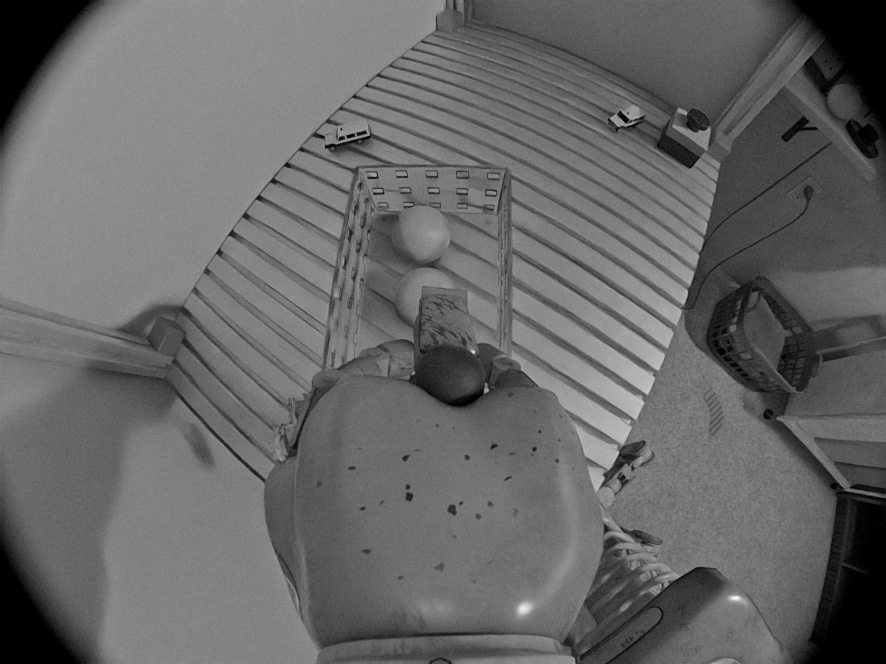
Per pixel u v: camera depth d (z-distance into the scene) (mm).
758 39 237
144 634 96
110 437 210
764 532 939
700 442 1049
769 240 802
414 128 441
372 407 69
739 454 1024
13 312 154
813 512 920
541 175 416
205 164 317
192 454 297
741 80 310
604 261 390
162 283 351
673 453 1050
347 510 53
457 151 436
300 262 406
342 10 317
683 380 1099
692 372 1103
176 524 194
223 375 383
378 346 182
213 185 348
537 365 382
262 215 424
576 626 104
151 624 105
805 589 833
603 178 413
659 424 1075
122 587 111
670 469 1039
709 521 982
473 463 65
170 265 351
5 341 147
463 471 62
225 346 390
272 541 75
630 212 402
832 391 733
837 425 703
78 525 118
